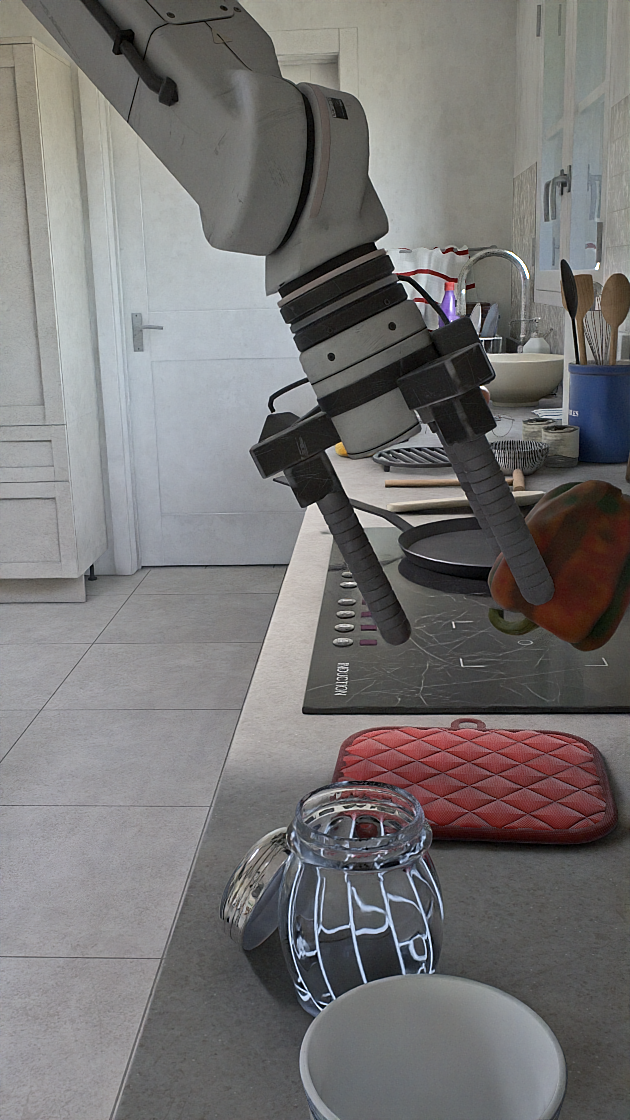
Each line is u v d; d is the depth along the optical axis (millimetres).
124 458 4559
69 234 4129
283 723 788
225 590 4402
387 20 4077
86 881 2289
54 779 2765
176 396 4599
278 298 4472
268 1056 451
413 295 4252
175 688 3359
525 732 734
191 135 542
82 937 2093
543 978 496
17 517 4154
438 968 505
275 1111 421
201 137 537
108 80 571
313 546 1302
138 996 1916
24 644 3810
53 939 2090
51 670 3546
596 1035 458
